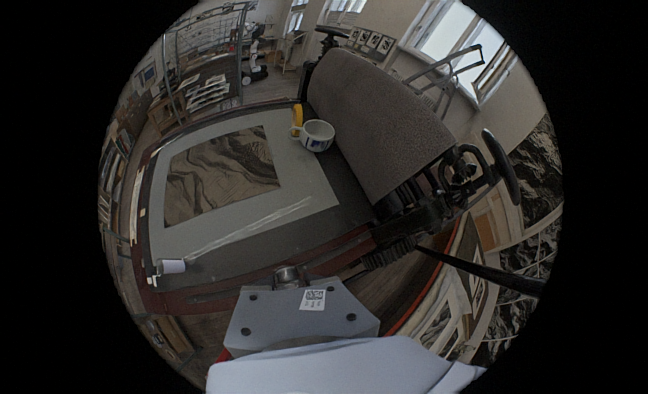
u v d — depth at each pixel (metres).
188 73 0.618
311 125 0.428
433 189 0.289
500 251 0.731
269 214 0.324
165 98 0.560
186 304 0.142
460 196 0.186
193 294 0.170
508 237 0.619
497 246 0.762
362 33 1.076
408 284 1.285
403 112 0.230
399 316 1.075
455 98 0.887
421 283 1.328
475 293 0.579
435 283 0.556
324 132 0.454
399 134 0.247
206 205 0.271
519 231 0.459
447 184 0.221
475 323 0.421
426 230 0.231
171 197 0.228
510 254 0.558
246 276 0.254
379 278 1.233
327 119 0.432
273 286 0.114
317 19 1.285
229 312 0.691
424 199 0.235
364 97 0.284
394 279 1.268
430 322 0.432
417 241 0.481
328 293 0.088
